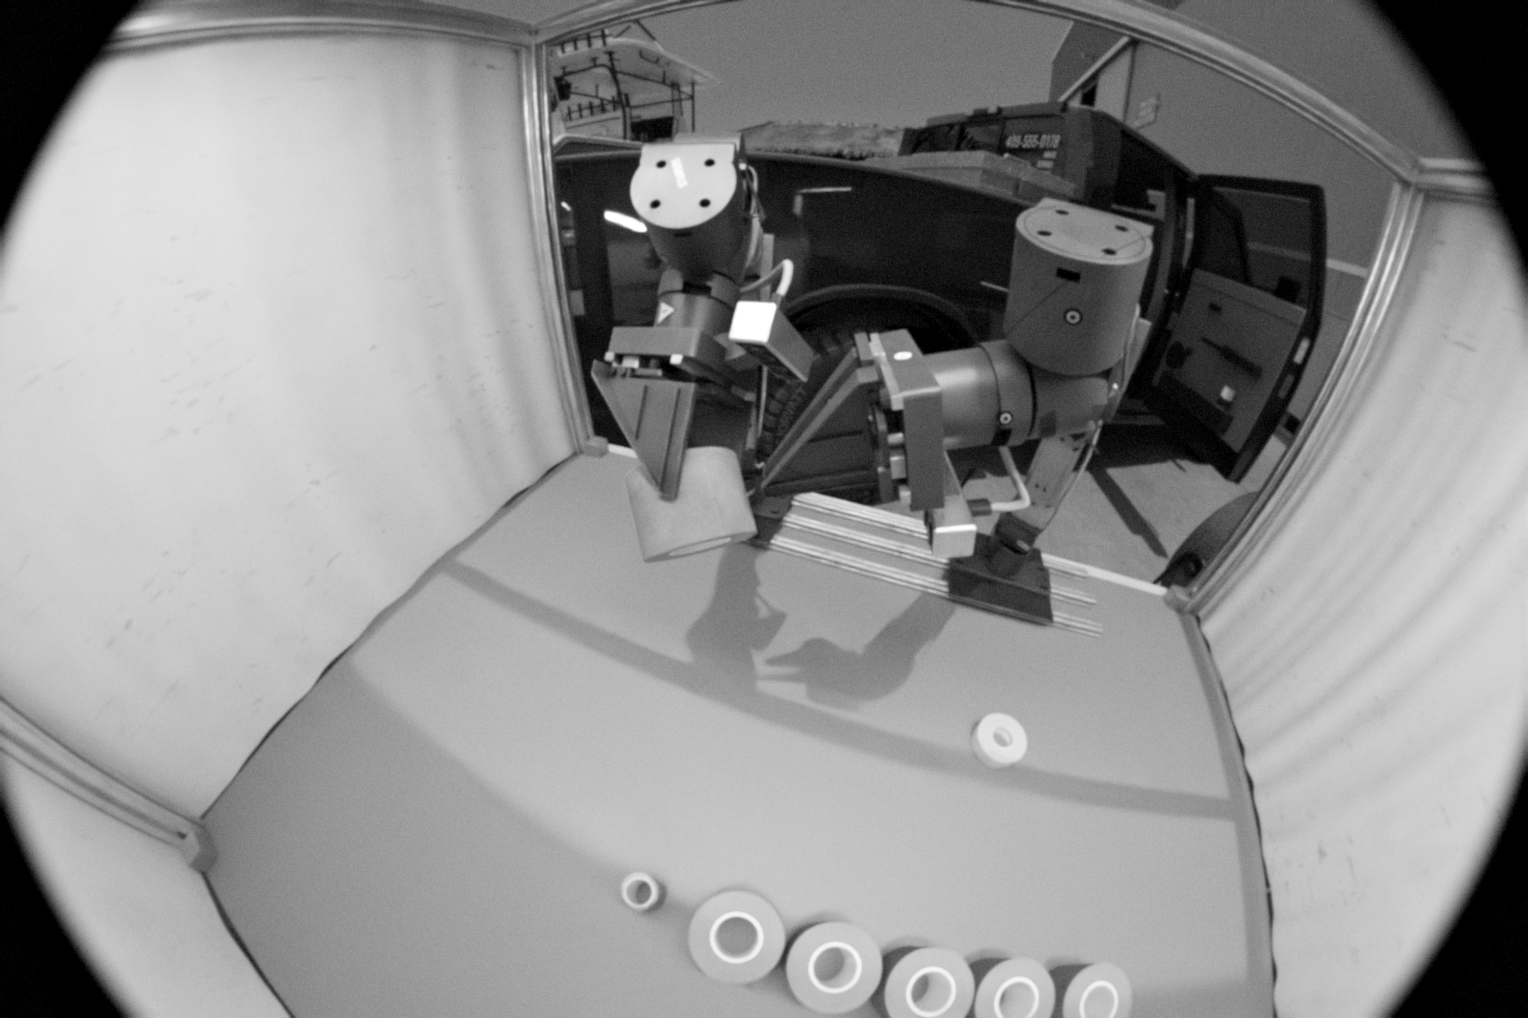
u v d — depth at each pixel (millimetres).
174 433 237
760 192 1123
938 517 242
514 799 404
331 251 361
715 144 197
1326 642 306
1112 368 173
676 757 466
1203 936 228
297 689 430
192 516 275
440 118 405
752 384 329
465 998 224
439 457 640
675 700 525
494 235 597
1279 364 1037
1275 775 323
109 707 154
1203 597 603
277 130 218
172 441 237
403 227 442
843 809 424
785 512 792
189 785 240
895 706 526
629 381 273
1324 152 2121
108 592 170
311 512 443
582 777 436
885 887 355
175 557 253
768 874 368
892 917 329
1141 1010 190
